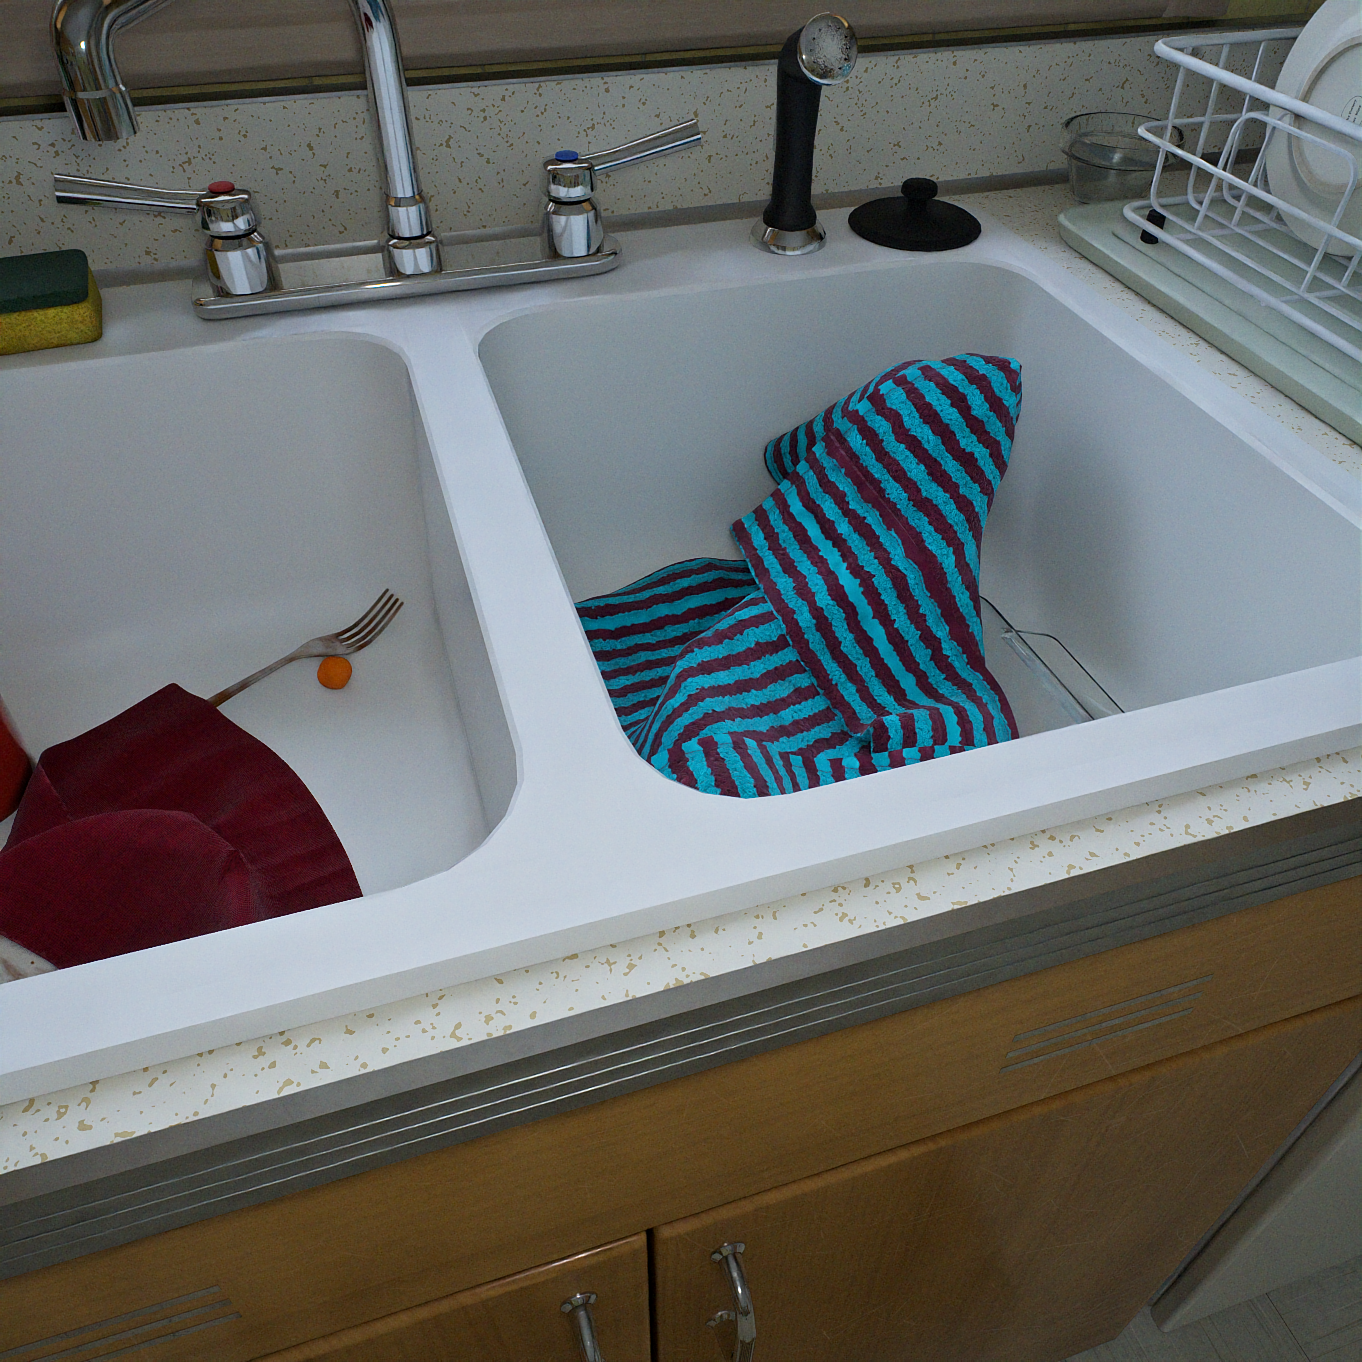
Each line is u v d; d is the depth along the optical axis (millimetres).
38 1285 352
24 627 707
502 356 683
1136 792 396
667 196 795
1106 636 713
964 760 403
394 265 679
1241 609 600
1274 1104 651
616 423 748
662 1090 397
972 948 366
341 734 684
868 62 777
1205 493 612
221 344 641
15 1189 294
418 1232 411
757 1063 406
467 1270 448
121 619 723
